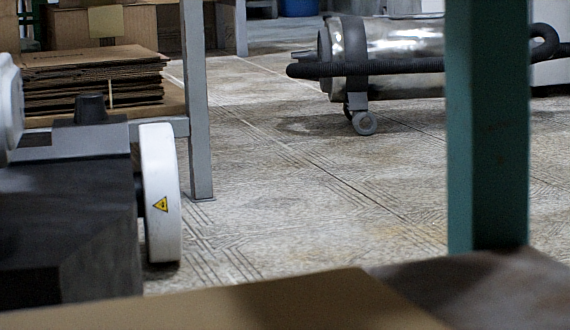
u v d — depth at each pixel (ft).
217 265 5.077
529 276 2.442
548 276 2.435
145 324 1.988
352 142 7.850
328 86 8.141
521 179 2.679
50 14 7.089
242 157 7.497
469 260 2.584
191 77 6.143
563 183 6.342
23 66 6.202
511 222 2.694
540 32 8.360
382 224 5.650
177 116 6.231
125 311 2.062
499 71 2.605
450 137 2.741
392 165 7.034
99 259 3.603
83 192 4.191
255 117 9.093
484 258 2.593
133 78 6.243
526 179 2.683
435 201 6.068
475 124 2.614
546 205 5.867
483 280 2.433
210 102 10.019
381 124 8.515
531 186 6.306
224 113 9.368
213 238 5.530
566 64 9.394
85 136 4.837
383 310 2.007
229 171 7.074
